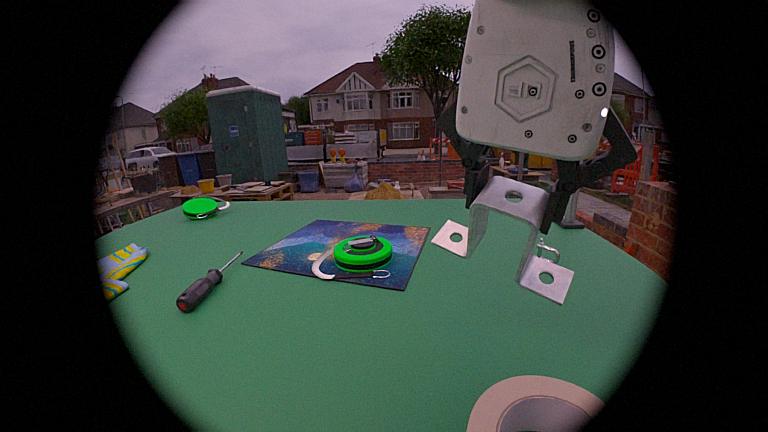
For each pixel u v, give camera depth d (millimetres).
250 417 213
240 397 233
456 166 5903
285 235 680
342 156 5948
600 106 131
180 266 513
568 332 300
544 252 521
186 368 261
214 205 905
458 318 346
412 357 286
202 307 378
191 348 293
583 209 3556
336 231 685
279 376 262
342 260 473
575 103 139
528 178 3627
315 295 412
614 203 3767
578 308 342
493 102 170
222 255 567
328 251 544
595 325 304
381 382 255
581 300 358
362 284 435
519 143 171
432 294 403
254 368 271
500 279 434
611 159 154
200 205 883
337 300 397
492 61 159
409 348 299
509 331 314
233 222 809
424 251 554
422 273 466
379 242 535
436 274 461
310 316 361
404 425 209
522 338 300
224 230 735
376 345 306
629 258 462
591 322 310
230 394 235
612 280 398
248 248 603
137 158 13957
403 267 483
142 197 1647
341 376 263
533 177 3614
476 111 182
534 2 127
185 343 301
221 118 4939
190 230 744
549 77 141
